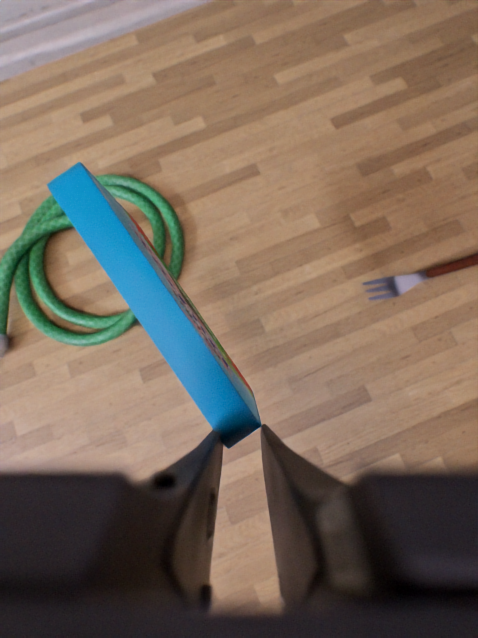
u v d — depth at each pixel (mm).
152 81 377
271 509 107
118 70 383
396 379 297
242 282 323
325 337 308
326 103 359
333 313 312
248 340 311
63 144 366
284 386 301
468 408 289
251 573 272
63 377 313
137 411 303
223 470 289
